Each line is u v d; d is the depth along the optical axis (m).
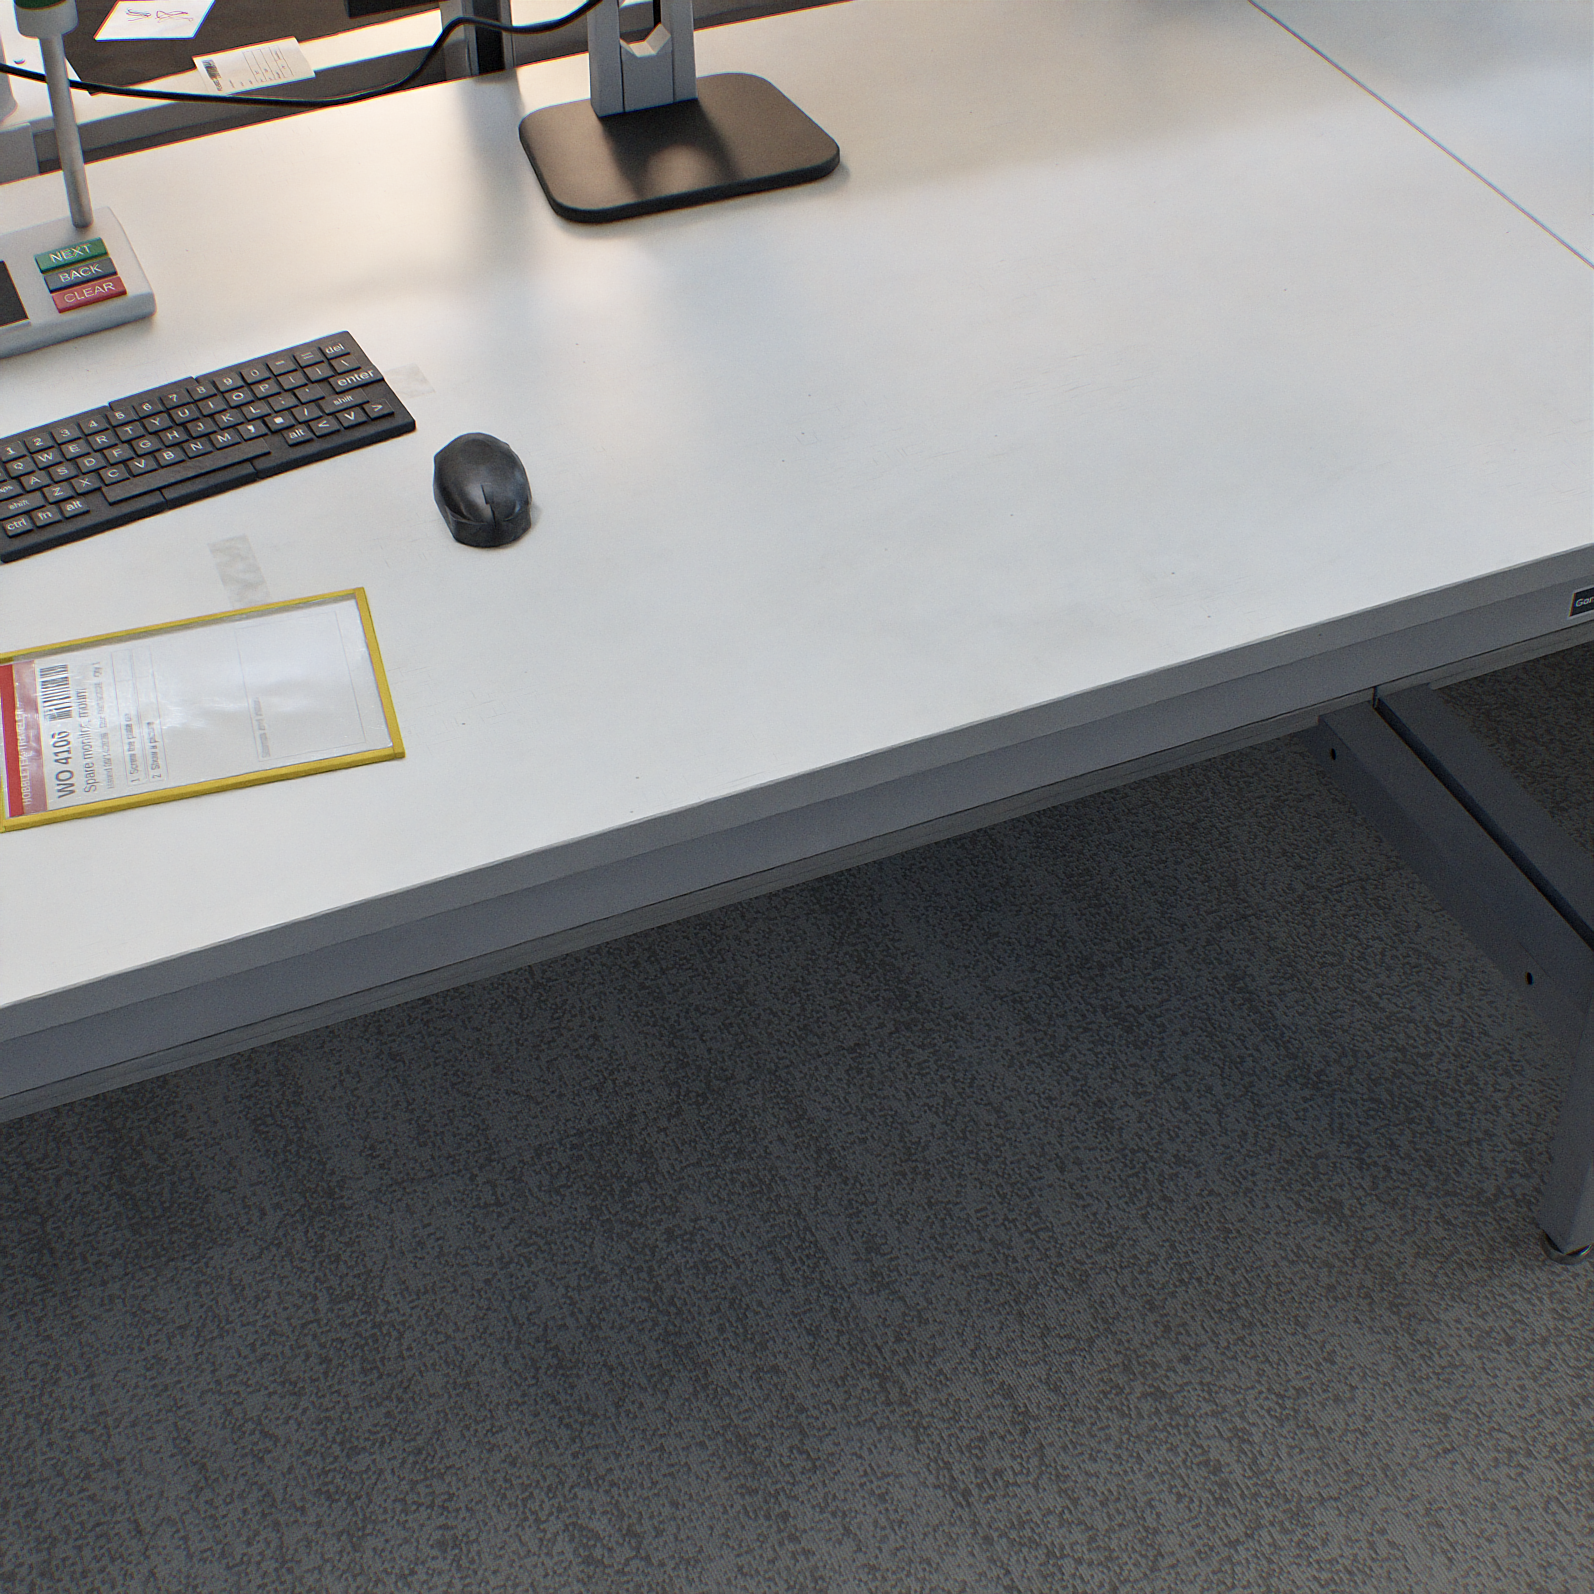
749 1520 2.089
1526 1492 2.089
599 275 1.906
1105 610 1.609
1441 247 1.929
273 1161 2.372
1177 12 2.225
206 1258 2.289
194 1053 2.095
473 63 2.143
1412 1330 2.214
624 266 1.915
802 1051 2.466
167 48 2.206
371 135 2.076
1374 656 1.648
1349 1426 2.143
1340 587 1.624
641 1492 2.110
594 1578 2.049
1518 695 2.831
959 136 2.057
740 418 1.766
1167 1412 2.159
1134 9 2.229
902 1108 2.412
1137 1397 2.171
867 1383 2.187
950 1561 2.057
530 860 1.461
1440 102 2.103
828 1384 2.187
